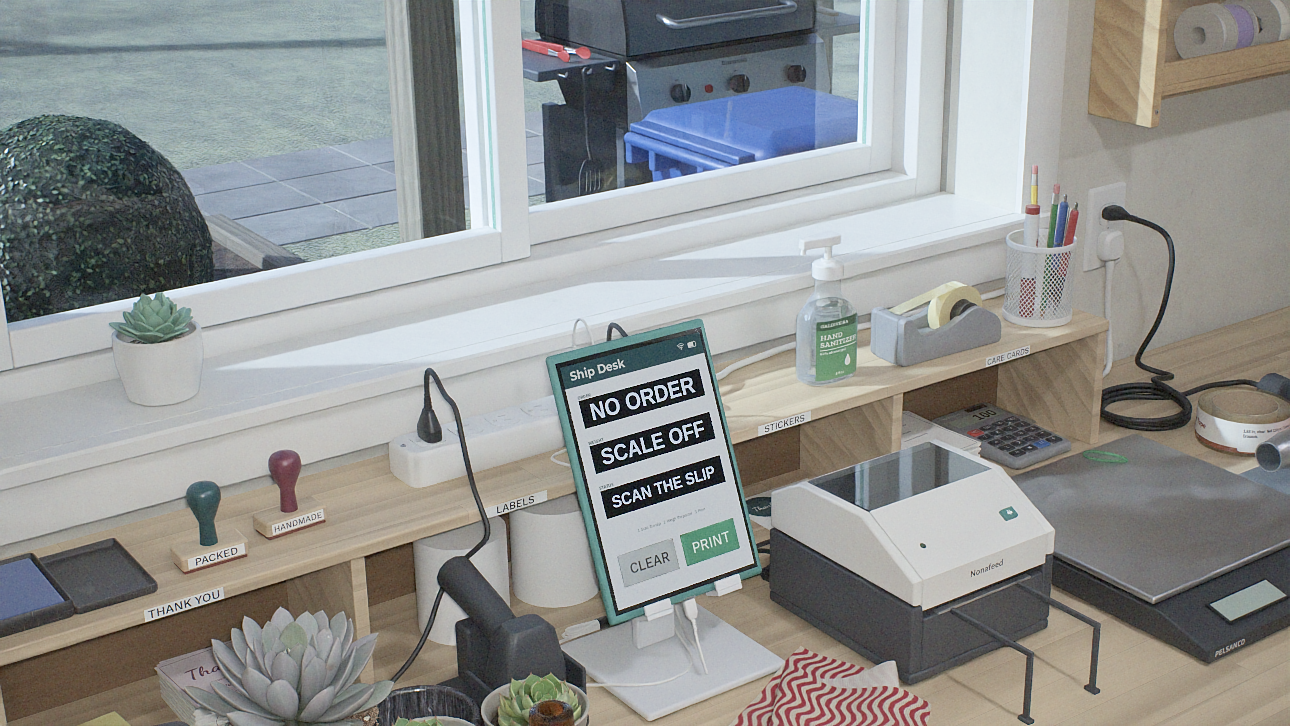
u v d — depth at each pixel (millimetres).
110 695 1661
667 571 1630
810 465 2094
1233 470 2087
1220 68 2246
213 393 1722
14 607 1462
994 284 2275
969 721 1594
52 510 1610
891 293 2149
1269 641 1716
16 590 1490
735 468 1683
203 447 1682
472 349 1824
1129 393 2299
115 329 1686
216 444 1688
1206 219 2489
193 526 1630
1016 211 2256
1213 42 2278
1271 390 2237
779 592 1784
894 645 1647
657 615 1614
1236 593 1741
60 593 1493
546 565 1788
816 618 1744
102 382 1755
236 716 1395
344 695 1465
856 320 1927
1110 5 2212
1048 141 2233
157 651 1688
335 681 1429
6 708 1616
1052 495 1927
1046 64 2192
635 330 1921
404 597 1831
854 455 2020
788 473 2101
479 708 1550
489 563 1718
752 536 1686
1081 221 2337
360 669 1431
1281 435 2026
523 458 1761
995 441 2135
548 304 1953
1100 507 1897
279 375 1765
